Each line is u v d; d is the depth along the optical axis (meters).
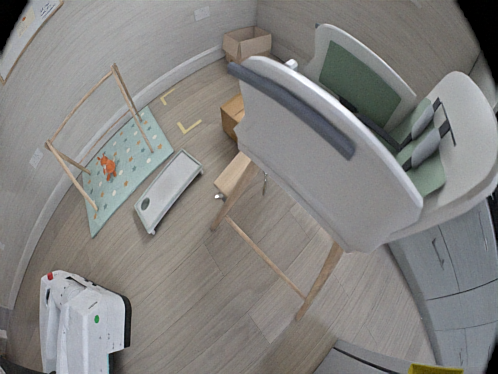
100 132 1.014
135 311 0.746
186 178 0.916
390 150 0.294
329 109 0.167
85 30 0.437
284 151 0.283
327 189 0.258
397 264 0.804
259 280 0.810
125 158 1.022
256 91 0.235
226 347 0.713
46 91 0.427
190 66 1.262
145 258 0.835
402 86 0.232
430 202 0.127
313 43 1.032
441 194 0.108
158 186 0.936
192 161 0.962
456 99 0.081
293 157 0.275
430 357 0.531
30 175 0.564
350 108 0.318
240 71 0.209
